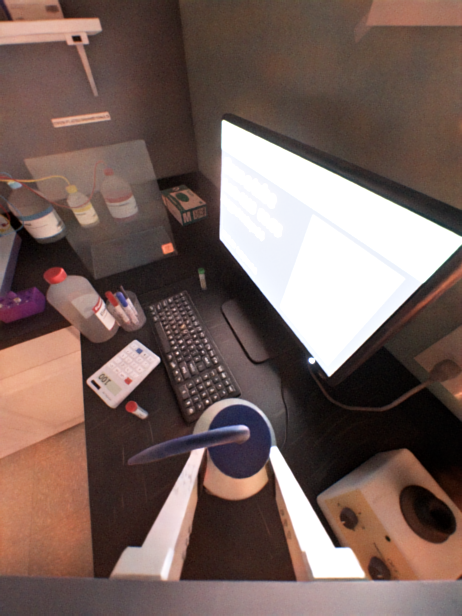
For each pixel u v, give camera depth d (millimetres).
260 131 347
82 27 517
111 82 775
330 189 262
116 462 422
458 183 273
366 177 225
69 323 660
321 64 373
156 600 54
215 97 722
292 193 321
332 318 324
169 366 530
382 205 215
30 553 953
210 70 691
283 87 462
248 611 51
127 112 849
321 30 352
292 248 358
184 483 115
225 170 483
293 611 51
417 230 195
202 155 1004
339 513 331
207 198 1099
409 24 257
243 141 390
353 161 385
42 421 1028
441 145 274
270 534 354
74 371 866
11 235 840
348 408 457
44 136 797
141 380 519
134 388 512
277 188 347
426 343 382
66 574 912
